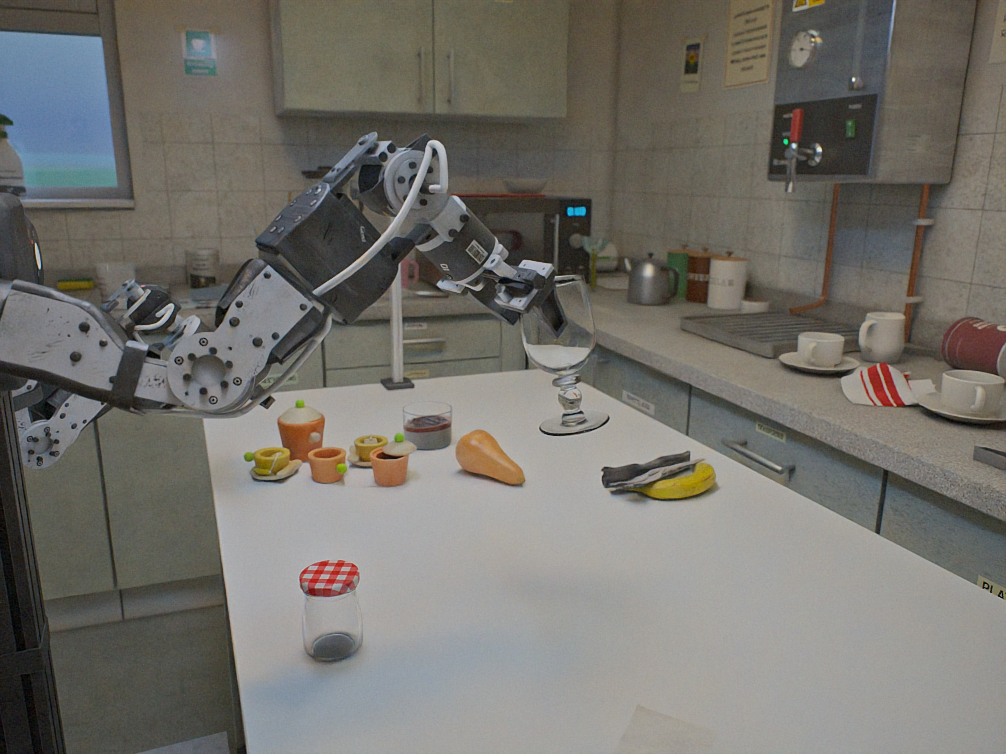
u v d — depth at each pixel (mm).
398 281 1633
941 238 1705
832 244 1963
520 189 2682
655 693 701
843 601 855
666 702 689
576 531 1017
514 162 2903
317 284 613
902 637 789
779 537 1005
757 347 1646
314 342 621
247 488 1145
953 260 1681
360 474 1202
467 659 748
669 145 2663
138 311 1012
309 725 657
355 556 946
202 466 2200
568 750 631
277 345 588
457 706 682
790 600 856
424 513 1067
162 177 2520
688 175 2573
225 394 576
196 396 571
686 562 938
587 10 2860
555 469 1229
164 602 2321
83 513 2122
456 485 1163
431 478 1189
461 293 752
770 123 2185
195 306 2159
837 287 1999
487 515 1062
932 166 1639
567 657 752
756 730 655
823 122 1707
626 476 1170
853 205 1929
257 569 913
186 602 2343
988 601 858
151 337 2074
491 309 782
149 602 2306
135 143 2472
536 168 2937
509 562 934
